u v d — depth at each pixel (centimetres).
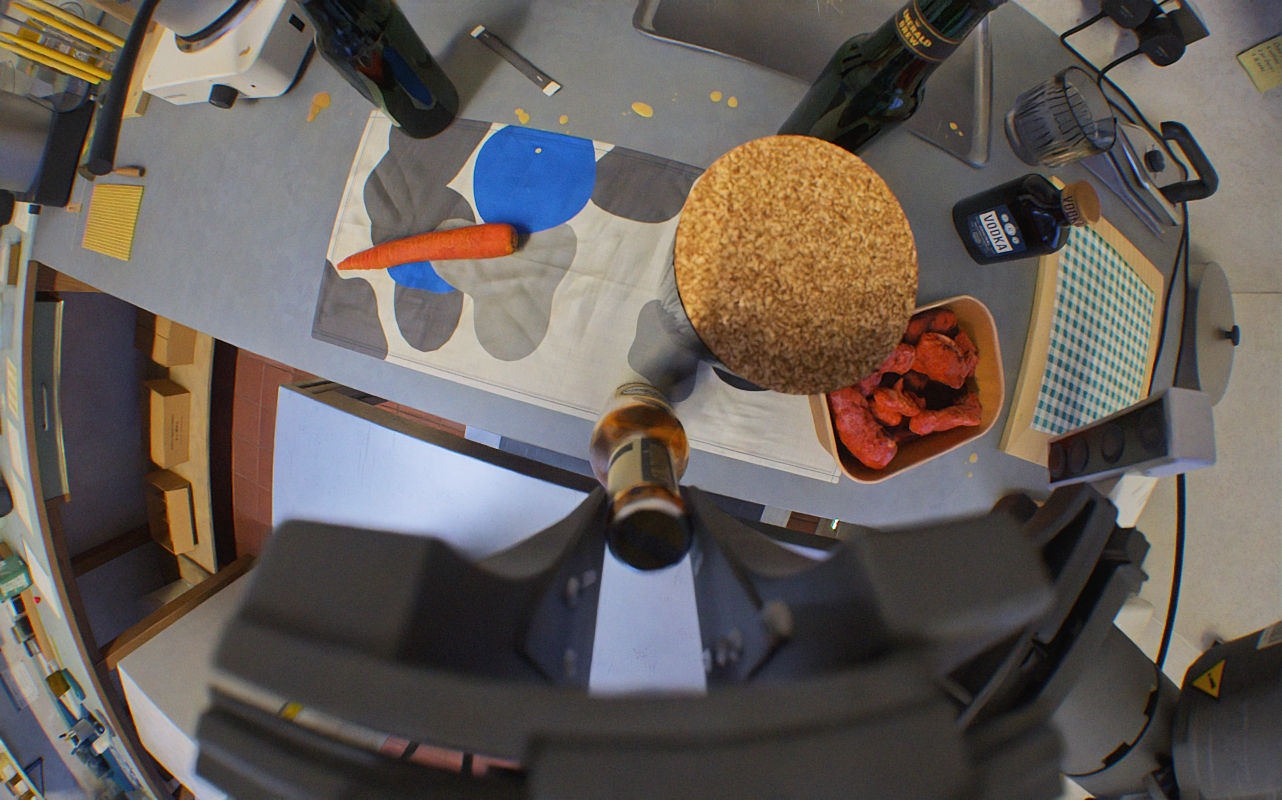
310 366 33.7
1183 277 33.2
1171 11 12.9
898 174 32.3
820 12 29.8
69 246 30.3
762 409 34.6
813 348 15.8
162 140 29.7
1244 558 31.5
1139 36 18.2
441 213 32.3
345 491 40.7
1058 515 9.5
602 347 33.8
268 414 124.7
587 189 32.3
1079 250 31.6
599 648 43.1
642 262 33.1
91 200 29.6
